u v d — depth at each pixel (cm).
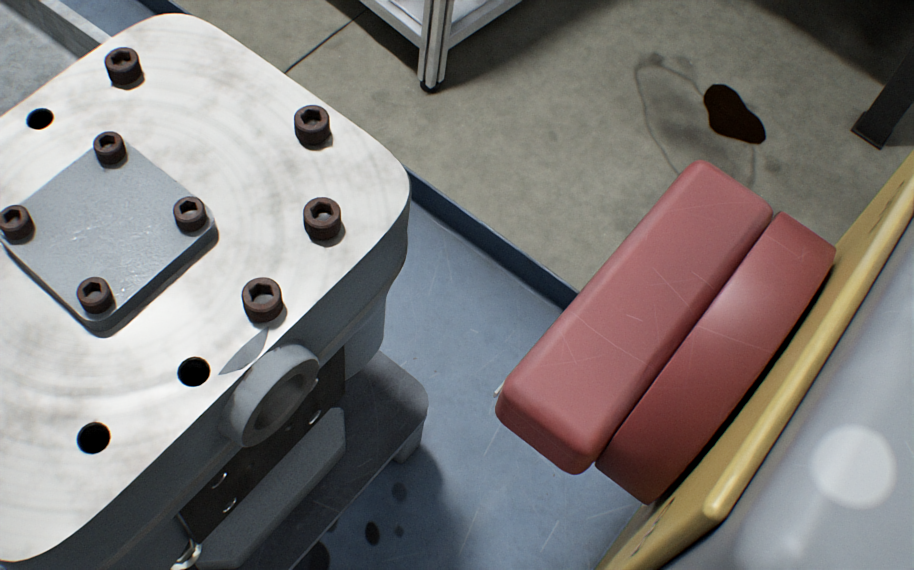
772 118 192.2
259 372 36.0
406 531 62.2
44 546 31.6
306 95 42.9
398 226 40.5
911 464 8.4
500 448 65.8
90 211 37.6
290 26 191.9
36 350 35.3
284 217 39.5
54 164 39.7
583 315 14.4
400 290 71.4
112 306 35.6
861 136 191.8
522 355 69.6
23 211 36.4
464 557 61.6
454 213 72.6
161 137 40.9
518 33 197.0
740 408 12.8
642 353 14.1
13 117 40.8
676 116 189.6
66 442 33.6
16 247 36.5
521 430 14.2
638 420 13.1
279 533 53.2
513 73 191.1
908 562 7.9
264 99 42.5
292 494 52.6
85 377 35.0
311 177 40.6
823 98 196.8
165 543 41.9
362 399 57.9
